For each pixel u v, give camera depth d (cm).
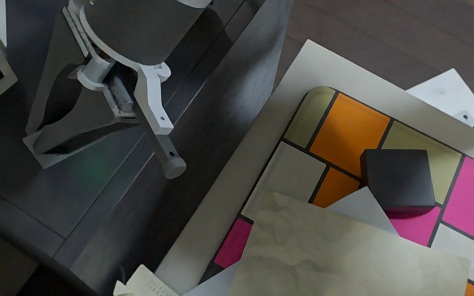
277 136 56.6
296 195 53.7
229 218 52.6
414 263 51.4
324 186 54.3
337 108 58.1
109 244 41.5
